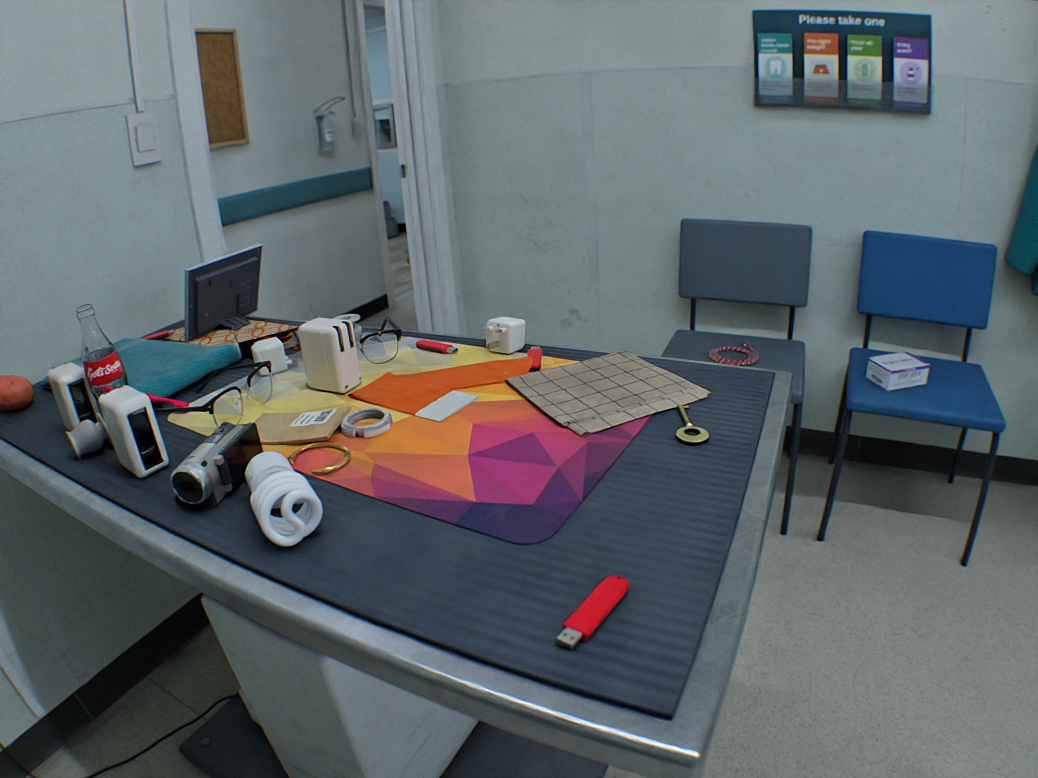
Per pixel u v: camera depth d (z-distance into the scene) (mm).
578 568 466
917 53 1429
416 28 1970
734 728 1138
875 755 1009
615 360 835
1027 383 1641
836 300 1860
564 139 2063
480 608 433
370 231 3900
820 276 1856
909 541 1595
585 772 1037
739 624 404
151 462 625
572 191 2127
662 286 2118
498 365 849
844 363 1923
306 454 657
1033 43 1272
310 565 485
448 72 2145
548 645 395
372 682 819
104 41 1041
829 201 1754
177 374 842
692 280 1960
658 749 319
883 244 1665
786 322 1966
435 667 389
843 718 1109
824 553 1607
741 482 554
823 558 1589
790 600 1461
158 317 1302
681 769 313
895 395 1474
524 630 410
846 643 1298
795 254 1798
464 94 2153
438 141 2172
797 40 1597
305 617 436
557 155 2098
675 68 1802
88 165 1080
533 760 1071
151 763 1084
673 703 341
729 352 1821
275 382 857
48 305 1053
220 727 1141
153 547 522
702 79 1780
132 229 1205
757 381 754
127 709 1216
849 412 1529
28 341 1023
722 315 2060
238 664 866
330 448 667
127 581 1277
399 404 754
